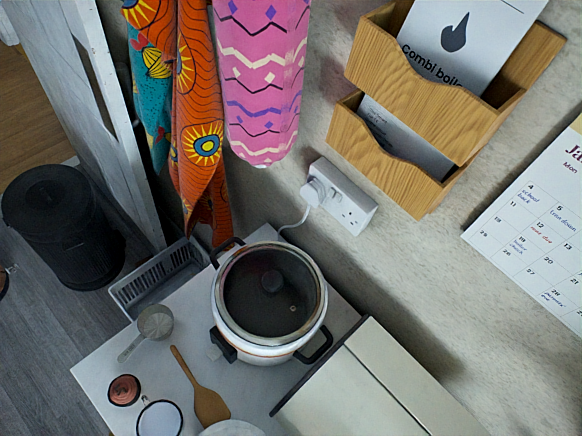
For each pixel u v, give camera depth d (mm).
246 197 1212
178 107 841
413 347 978
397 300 912
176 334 975
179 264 1996
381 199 754
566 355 636
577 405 680
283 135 723
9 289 1919
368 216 767
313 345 998
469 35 448
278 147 748
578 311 561
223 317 820
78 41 995
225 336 842
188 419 890
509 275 616
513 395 794
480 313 730
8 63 2609
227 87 640
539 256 558
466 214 625
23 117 2414
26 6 1208
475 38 445
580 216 485
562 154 461
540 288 587
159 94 975
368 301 1015
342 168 789
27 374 1753
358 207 760
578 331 580
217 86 827
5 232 2054
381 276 905
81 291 1950
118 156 1391
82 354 1816
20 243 2035
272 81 601
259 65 572
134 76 958
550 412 741
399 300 906
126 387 853
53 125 2410
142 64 906
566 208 492
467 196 604
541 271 569
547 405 736
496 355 763
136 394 868
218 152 941
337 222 914
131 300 1898
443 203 647
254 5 495
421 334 918
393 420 773
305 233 1060
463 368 870
